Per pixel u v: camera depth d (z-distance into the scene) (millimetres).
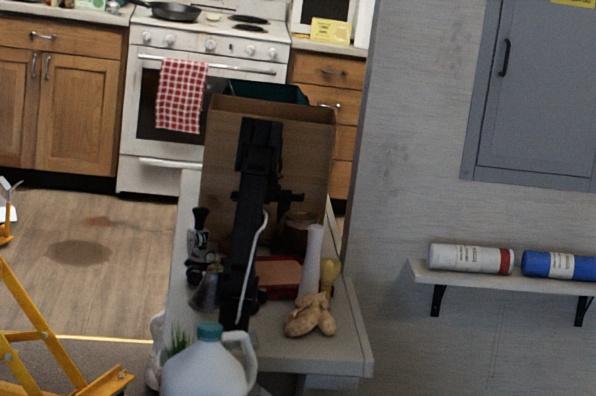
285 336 2530
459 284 2889
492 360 3114
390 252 2959
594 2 2901
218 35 5960
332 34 6182
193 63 5894
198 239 2861
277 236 3040
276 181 2864
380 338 3017
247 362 2247
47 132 5916
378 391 3056
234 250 2454
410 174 2916
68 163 5983
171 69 5875
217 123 2931
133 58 5876
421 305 3020
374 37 2827
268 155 2527
